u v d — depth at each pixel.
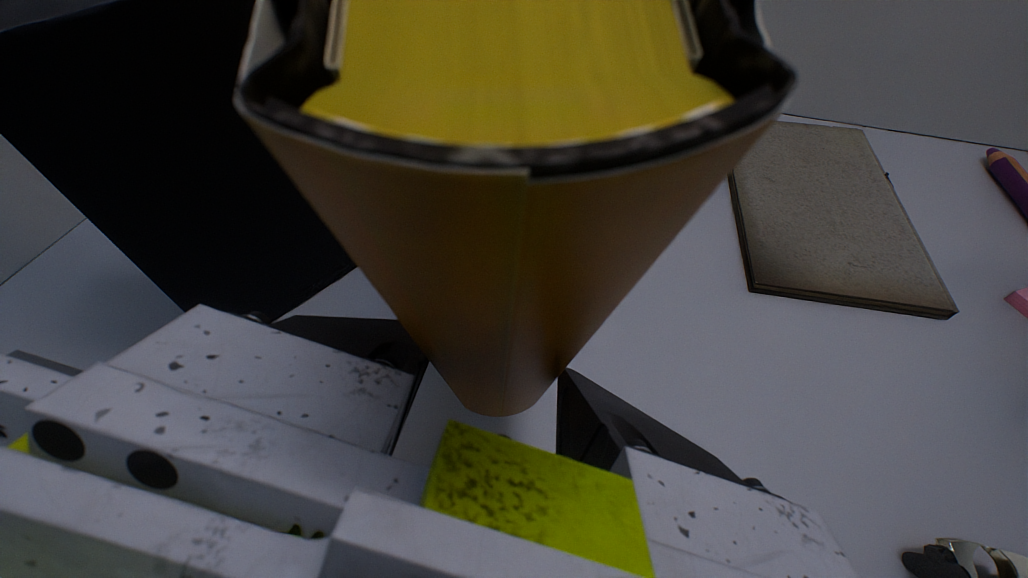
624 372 0.301
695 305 0.335
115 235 0.219
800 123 0.462
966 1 0.382
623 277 0.053
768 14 0.431
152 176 0.216
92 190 0.202
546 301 0.053
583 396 0.122
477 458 0.058
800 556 0.077
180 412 0.061
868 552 0.235
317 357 0.081
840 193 0.394
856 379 0.297
